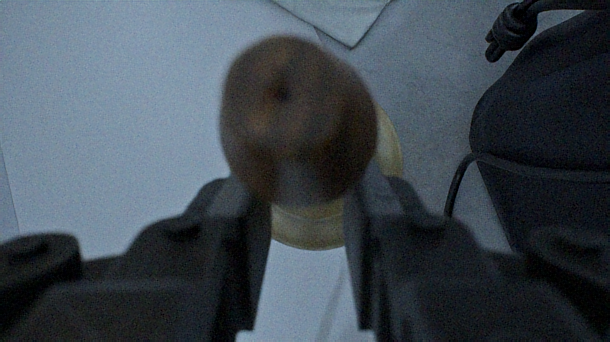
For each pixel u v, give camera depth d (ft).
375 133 0.194
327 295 1.495
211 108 1.678
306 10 1.729
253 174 0.168
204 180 1.606
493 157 1.283
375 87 1.679
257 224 0.255
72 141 1.654
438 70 1.692
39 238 0.170
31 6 1.813
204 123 1.663
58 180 1.616
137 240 0.179
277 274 1.516
